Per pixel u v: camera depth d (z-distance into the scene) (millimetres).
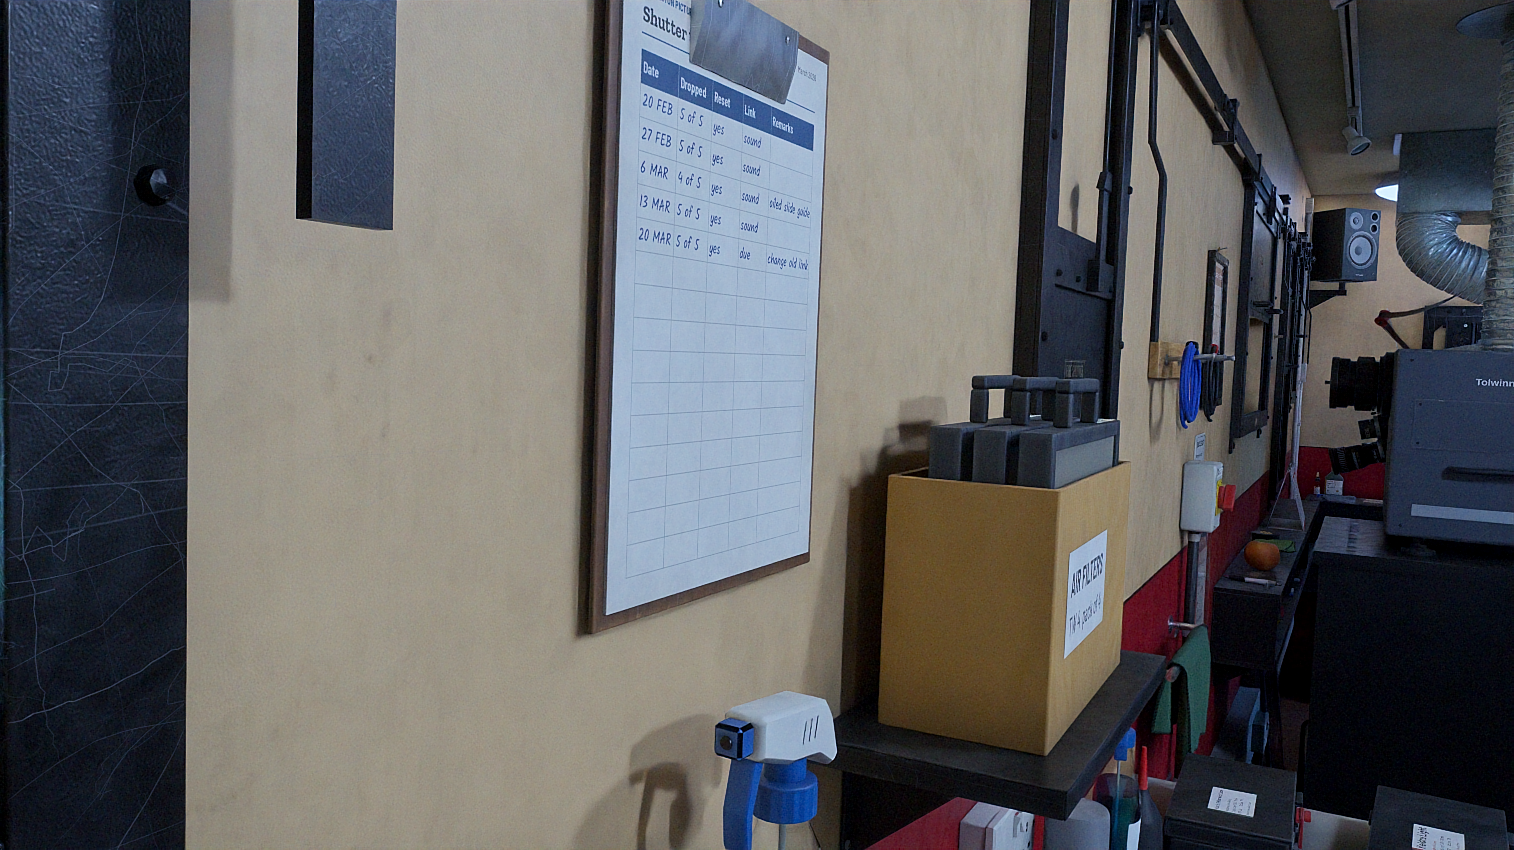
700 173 564
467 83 433
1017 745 723
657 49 524
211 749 353
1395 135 3963
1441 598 2435
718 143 577
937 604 744
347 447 393
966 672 736
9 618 273
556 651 503
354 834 406
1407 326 5232
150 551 304
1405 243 3946
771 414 646
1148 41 1619
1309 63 3088
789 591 705
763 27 594
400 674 421
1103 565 849
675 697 594
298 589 378
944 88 894
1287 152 3970
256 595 364
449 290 431
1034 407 1100
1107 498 849
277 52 359
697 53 550
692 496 576
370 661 408
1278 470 4493
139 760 304
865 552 809
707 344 580
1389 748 2492
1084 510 775
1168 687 1844
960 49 921
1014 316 1105
